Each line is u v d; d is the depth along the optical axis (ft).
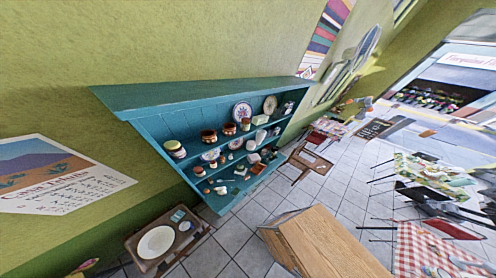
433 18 7.441
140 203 2.789
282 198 6.579
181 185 3.455
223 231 5.098
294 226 2.977
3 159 1.049
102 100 0.901
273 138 4.399
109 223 2.572
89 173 1.592
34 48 0.812
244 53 1.842
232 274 4.183
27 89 0.899
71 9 0.801
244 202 6.149
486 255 5.681
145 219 3.481
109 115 1.315
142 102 0.955
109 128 1.397
